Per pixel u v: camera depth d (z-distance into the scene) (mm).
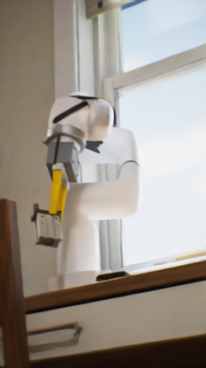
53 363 1527
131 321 1332
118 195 1686
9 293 1277
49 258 2262
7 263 1288
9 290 1278
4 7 2670
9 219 1308
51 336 1415
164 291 1314
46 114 2426
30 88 2495
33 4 2595
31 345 1433
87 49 2468
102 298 1384
